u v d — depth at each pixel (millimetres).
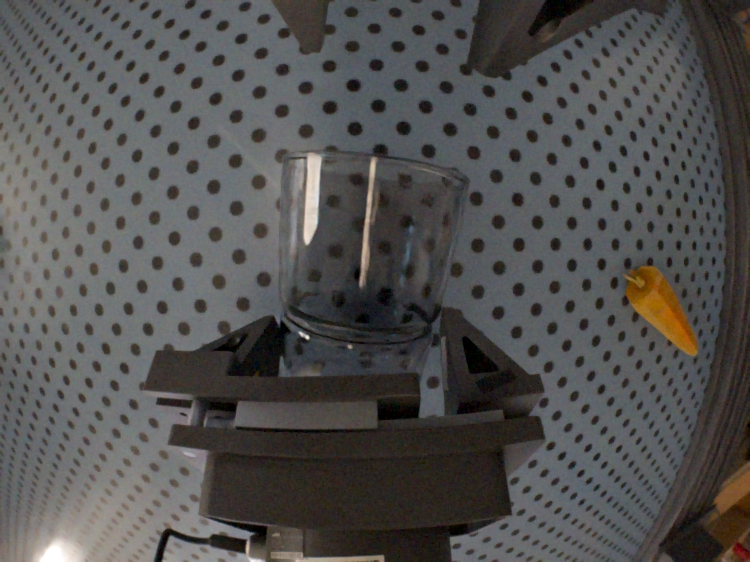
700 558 191
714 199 208
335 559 67
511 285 202
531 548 244
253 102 176
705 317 224
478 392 117
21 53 141
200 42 166
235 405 102
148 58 163
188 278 187
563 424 222
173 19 160
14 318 178
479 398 115
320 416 91
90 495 205
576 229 201
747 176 177
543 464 226
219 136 177
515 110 187
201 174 179
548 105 188
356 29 173
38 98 155
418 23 175
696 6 155
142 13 156
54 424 193
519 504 231
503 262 200
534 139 190
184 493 208
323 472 81
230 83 172
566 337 211
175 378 98
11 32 132
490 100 185
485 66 82
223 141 178
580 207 199
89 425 195
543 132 190
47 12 138
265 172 182
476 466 80
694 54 186
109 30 154
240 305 192
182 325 191
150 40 161
